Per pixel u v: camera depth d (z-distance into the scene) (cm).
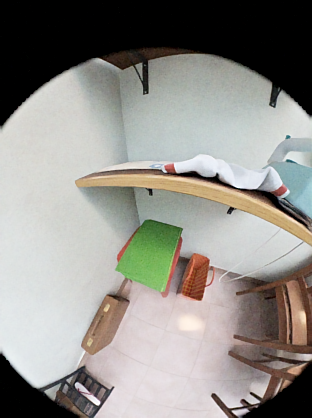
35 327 9.9
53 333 15.6
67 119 7.5
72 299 26.4
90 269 34.7
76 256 27.0
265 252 40.7
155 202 49.5
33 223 12.1
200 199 38.4
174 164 10.7
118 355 37.2
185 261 85.9
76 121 9.6
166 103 13.8
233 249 51.6
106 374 25.4
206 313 57.5
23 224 9.7
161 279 34.7
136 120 20.2
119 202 41.2
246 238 41.6
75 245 25.9
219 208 37.5
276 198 8.9
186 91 9.2
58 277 20.8
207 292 68.3
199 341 44.4
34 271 13.3
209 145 21.2
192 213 45.9
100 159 23.1
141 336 48.1
